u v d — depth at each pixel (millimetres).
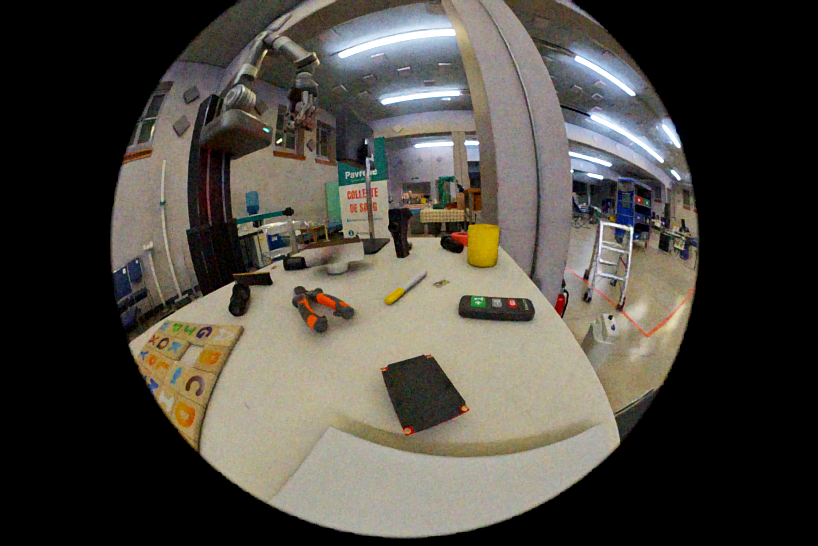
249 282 338
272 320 226
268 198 3070
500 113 633
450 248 545
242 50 767
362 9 701
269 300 285
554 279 751
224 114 256
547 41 954
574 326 875
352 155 510
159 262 763
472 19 432
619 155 3216
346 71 2730
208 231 380
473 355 166
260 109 2232
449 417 87
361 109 4845
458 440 75
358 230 2029
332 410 104
